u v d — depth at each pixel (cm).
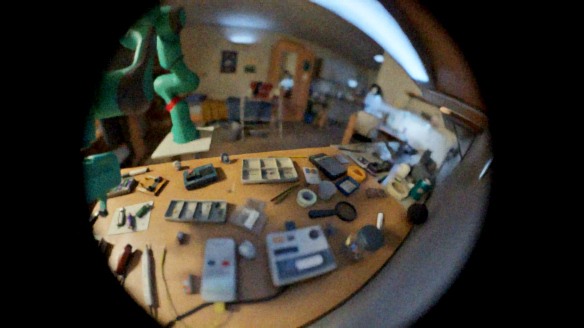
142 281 9.4
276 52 236.6
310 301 15.1
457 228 8.4
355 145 84.7
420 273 8.8
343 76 355.3
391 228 29.1
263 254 22.2
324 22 161.1
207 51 210.3
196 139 65.5
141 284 8.9
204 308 10.9
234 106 235.5
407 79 132.9
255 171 43.2
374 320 6.6
